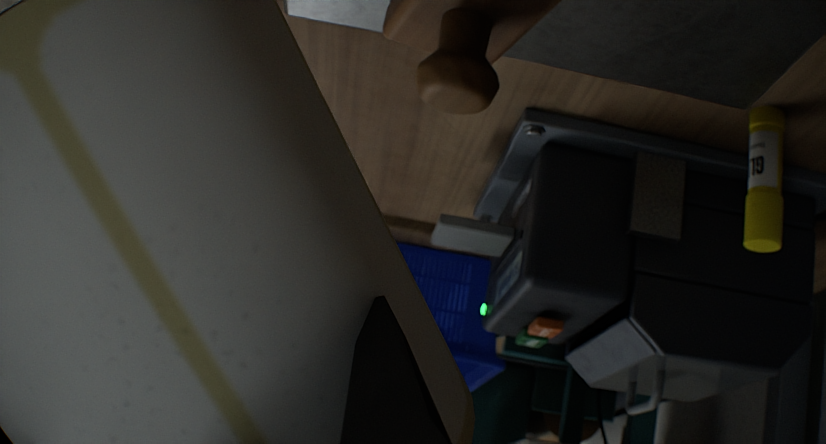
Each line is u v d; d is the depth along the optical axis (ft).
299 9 1.665
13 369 0.425
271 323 0.443
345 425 0.369
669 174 2.249
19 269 0.396
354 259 0.484
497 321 2.626
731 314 2.208
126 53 0.387
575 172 2.276
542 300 2.311
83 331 0.410
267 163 0.440
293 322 0.450
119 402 0.427
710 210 2.281
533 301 2.336
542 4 1.331
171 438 0.437
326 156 0.482
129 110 0.391
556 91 2.131
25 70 0.367
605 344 2.428
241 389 0.440
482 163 2.629
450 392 0.551
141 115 0.394
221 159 0.420
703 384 2.699
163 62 0.398
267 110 0.443
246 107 0.432
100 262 0.400
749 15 1.418
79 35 0.374
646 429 3.523
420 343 0.528
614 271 2.213
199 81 0.412
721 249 2.254
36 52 0.367
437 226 2.483
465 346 3.362
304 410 0.458
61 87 0.375
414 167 2.749
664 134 2.239
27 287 0.400
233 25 0.431
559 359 4.710
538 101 2.197
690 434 4.297
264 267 0.438
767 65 1.551
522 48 1.665
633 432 3.516
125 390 0.424
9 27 0.360
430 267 3.479
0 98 0.367
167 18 0.400
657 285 2.212
